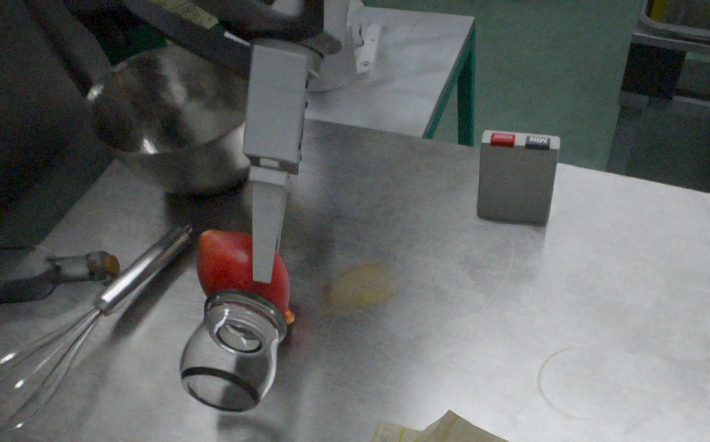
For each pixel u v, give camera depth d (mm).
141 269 522
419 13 1024
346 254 556
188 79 602
